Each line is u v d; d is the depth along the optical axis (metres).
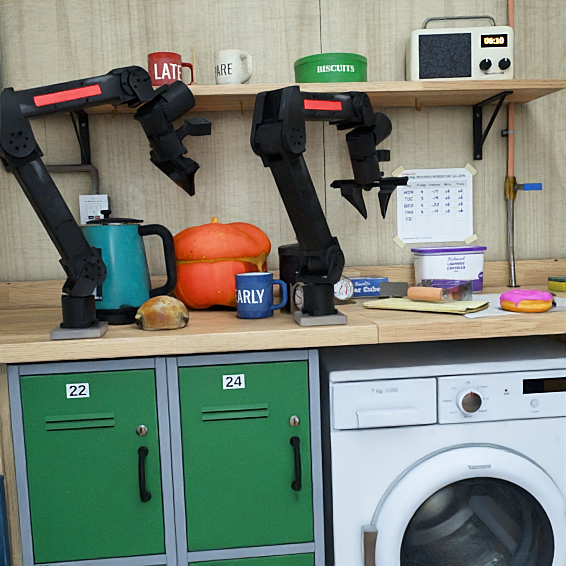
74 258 1.199
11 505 1.246
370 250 1.769
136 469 1.237
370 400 1.297
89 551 1.245
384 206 1.410
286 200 1.212
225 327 1.263
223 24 1.676
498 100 1.690
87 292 1.200
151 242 1.715
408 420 1.281
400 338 1.232
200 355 1.227
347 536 1.326
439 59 1.619
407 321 1.255
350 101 1.298
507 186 1.745
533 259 1.804
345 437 1.305
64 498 1.231
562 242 1.815
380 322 1.255
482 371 1.315
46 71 1.649
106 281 1.348
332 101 1.248
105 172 1.686
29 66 1.644
